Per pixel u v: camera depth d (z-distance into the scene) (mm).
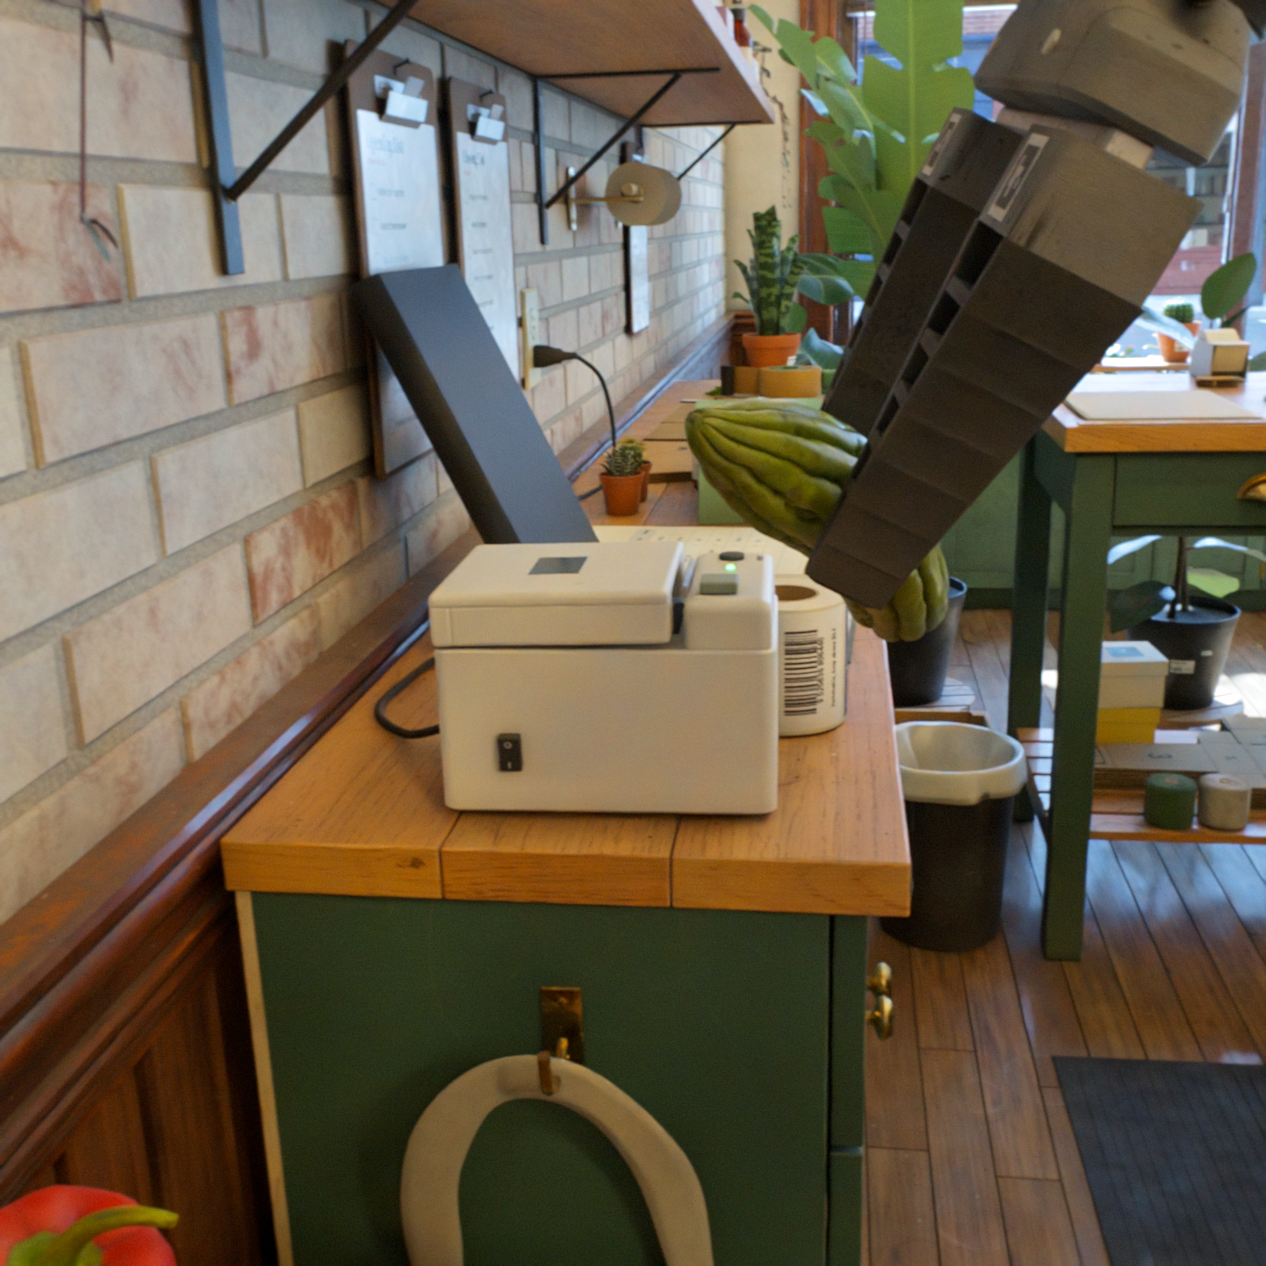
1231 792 2319
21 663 626
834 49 3218
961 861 2333
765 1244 772
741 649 719
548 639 726
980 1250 1702
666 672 725
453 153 1274
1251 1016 2176
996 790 2300
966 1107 1975
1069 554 2161
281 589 916
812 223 4503
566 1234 788
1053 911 2328
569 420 1908
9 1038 571
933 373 299
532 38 1321
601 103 2054
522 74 1612
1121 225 272
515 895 727
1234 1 305
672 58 1515
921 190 424
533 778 749
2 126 606
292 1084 785
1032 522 2724
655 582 730
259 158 804
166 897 698
